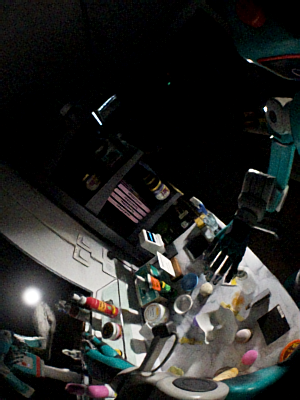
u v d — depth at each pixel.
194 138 3.651
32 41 0.574
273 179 0.178
